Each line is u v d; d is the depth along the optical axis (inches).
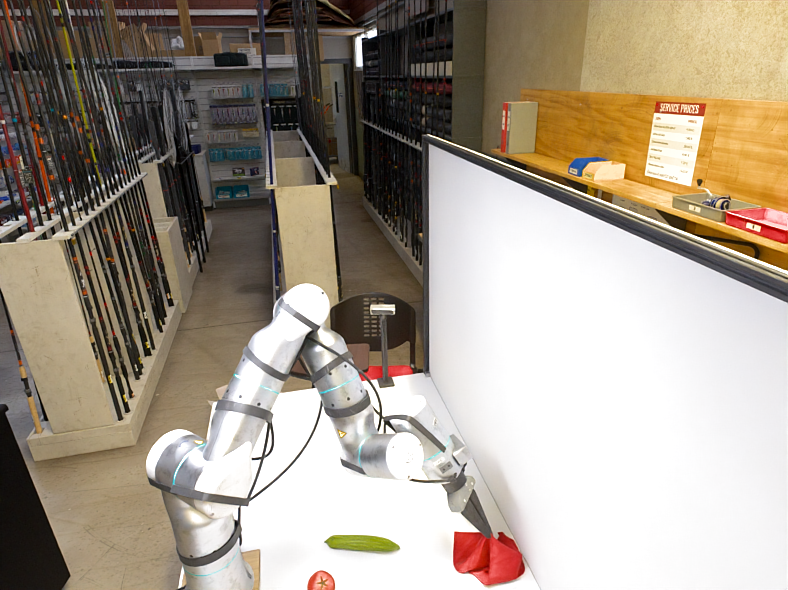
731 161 70.46
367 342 111.22
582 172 95.00
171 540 90.09
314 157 170.10
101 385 107.03
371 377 102.40
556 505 42.59
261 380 41.34
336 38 367.39
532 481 46.87
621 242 30.31
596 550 37.05
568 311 37.20
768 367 21.57
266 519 56.04
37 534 74.28
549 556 45.05
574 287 36.03
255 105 306.86
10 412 126.12
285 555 51.78
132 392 119.78
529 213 41.55
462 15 141.44
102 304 122.29
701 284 24.65
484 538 49.74
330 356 45.94
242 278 205.97
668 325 27.19
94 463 108.64
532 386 44.62
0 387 136.55
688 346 25.93
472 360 60.00
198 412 124.31
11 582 69.09
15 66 264.73
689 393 26.23
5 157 242.01
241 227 275.44
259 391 41.19
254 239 254.68
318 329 43.62
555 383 40.39
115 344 114.58
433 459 46.00
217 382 136.32
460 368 65.06
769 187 65.42
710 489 25.54
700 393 25.49
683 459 27.19
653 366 28.73
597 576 37.32
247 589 47.12
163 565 85.51
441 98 160.50
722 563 25.30
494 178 47.75
